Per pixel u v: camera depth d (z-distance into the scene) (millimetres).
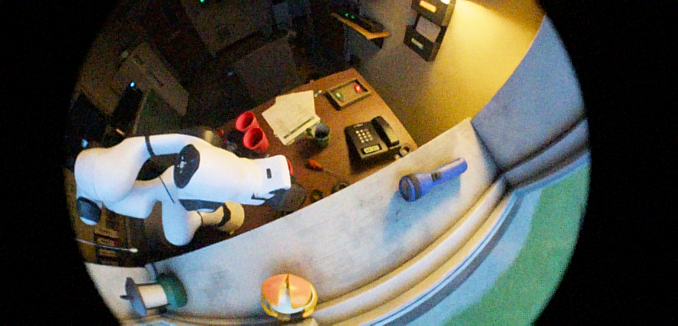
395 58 941
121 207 175
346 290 238
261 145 705
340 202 300
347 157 735
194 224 371
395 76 1054
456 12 349
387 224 278
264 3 2077
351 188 308
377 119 723
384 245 264
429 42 562
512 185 226
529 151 169
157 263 247
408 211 282
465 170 272
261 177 292
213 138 289
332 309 204
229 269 258
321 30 1714
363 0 800
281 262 265
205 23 1796
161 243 480
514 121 196
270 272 257
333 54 1820
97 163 75
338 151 748
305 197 682
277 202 336
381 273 245
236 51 2504
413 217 277
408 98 1049
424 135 1066
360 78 910
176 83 1750
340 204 299
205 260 264
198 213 407
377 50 1062
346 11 885
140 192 240
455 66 553
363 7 780
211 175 193
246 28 2407
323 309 205
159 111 1330
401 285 210
